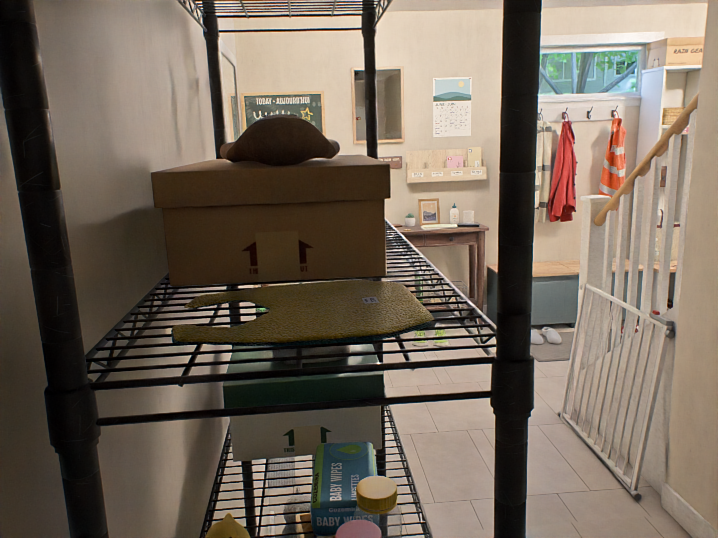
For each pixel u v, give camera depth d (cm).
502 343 43.3
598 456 284.4
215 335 49.0
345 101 457.2
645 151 472.2
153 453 74.1
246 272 68.9
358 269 69.8
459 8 444.7
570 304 464.5
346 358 114.4
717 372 211.0
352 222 68.5
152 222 79.2
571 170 469.5
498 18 454.4
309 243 68.7
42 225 38.2
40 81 37.2
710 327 213.2
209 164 81.9
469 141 472.2
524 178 40.3
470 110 466.9
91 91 59.0
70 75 53.9
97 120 60.2
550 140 469.1
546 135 468.0
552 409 335.6
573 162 468.6
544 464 281.1
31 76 36.6
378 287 62.8
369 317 52.3
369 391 106.8
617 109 475.5
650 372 257.6
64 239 39.4
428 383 375.3
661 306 253.1
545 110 470.5
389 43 451.1
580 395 326.2
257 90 449.9
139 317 71.0
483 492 260.7
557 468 277.5
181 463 88.8
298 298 59.6
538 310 462.8
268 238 68.2
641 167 260.1
